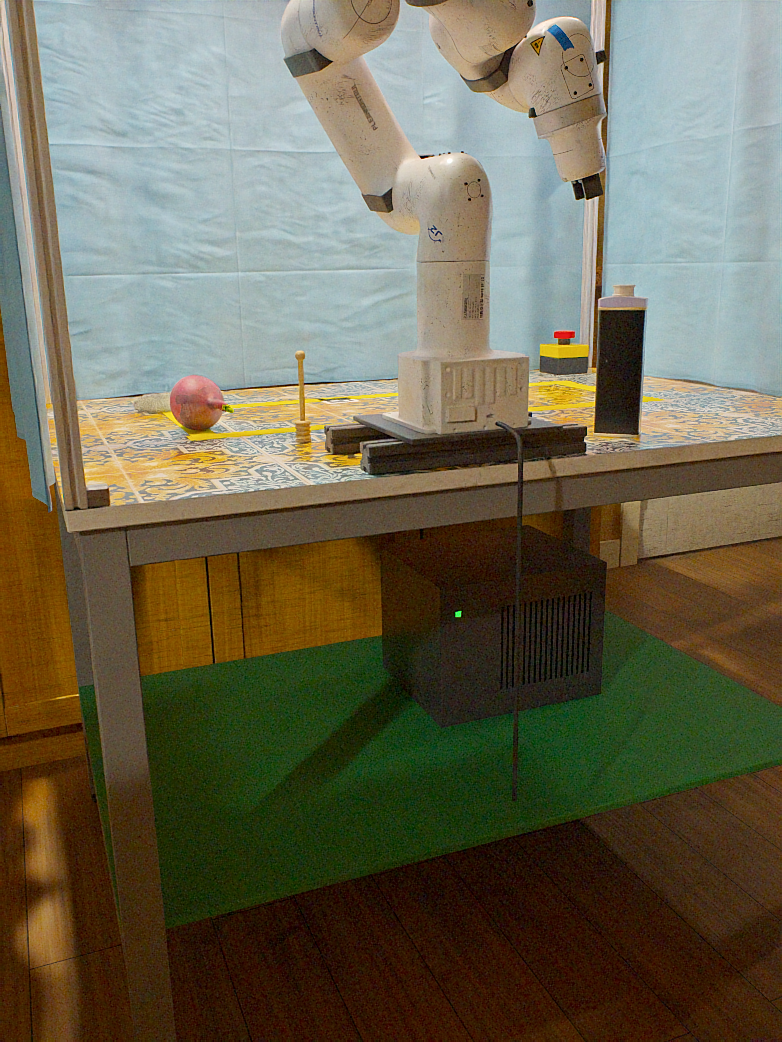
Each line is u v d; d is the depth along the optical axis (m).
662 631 2.404
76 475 0.827
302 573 1.862
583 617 1.491
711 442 1.086
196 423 1.212
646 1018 1.176
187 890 1.076
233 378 1.656
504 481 0.993
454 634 1.407
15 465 1.610
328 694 1.563
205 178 1.553
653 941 1.309
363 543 1.897
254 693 1.572
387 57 1.621
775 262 1.417
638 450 1.049
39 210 0.766
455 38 0.961
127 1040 1.159
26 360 0.817
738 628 2.414
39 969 1.280
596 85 0.991
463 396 0.961
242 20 1.525
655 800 1.651
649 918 1.355
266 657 1.717
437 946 1.308
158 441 1.162
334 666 1.672
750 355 1.510
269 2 1.537
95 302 1.530
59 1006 1.215
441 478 0.964
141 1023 0.998
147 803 0.939
